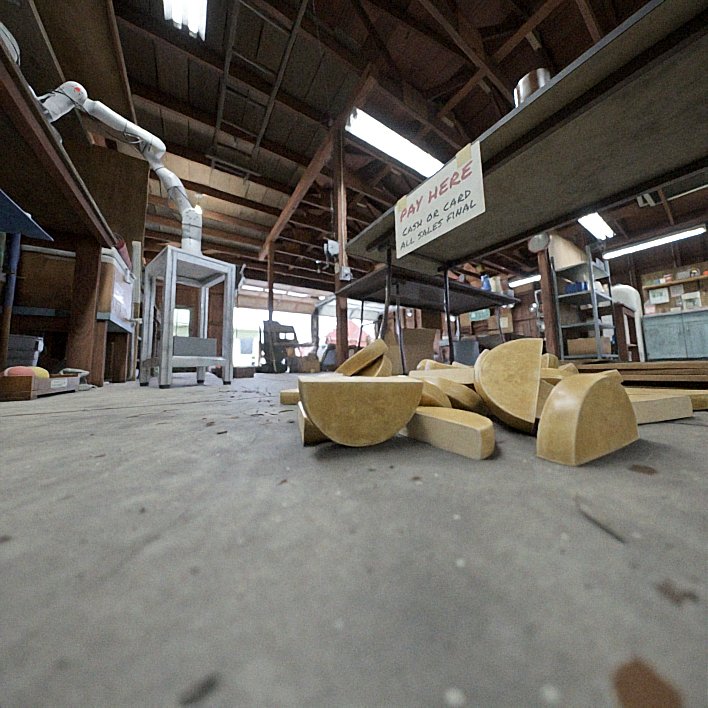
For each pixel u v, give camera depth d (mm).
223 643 72
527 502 144
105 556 107
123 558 106
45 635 73
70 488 171
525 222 1122
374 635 74
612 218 4106
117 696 59
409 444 260
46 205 1006
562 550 106
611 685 59
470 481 173
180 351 1216
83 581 94
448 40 2947
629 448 226
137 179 2145
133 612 82
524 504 143
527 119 641
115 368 1719
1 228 672
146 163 2190
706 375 450
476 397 353
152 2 1717
